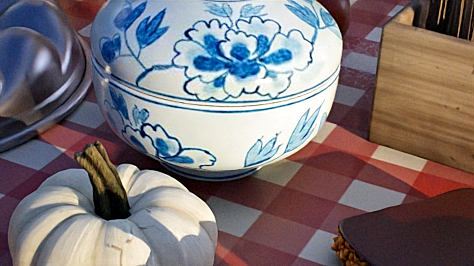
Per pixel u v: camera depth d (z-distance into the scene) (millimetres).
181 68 436
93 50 473
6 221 457
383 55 521
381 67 525
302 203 486
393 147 541
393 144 541
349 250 428
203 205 411
